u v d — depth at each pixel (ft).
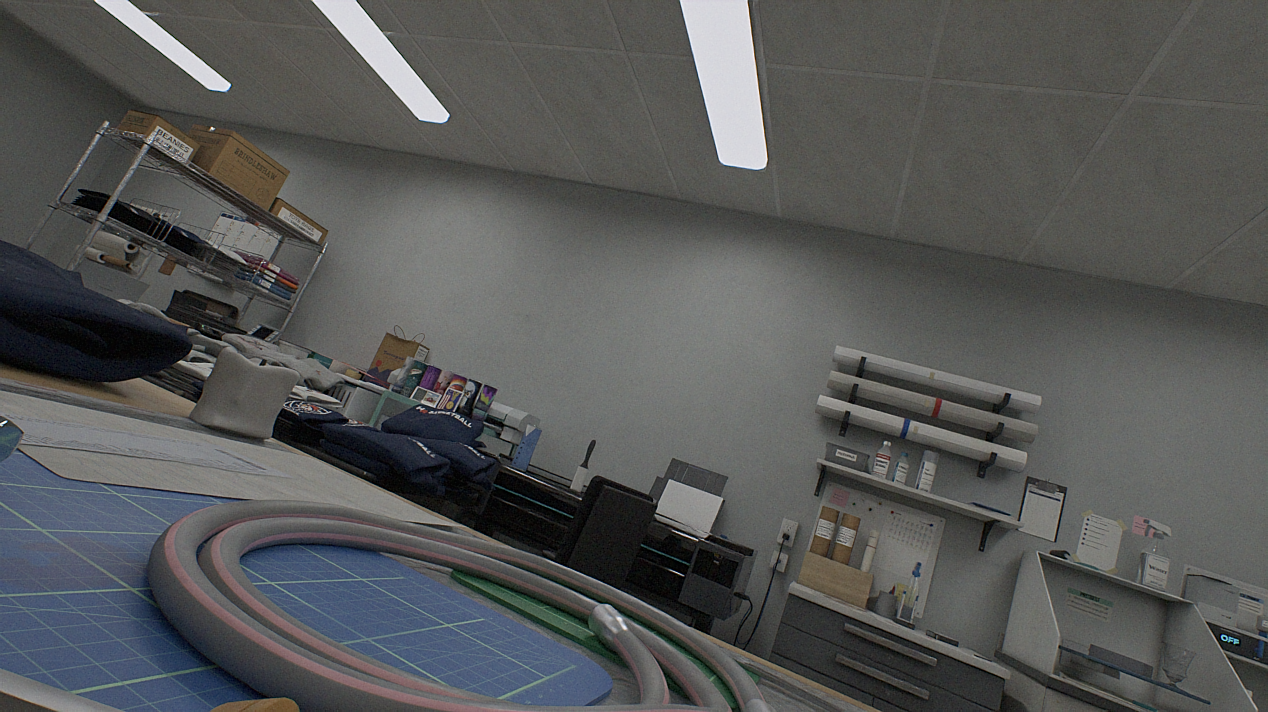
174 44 12.909
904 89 7.189
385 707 0.468
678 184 11.249
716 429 10.217
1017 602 7.981
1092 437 8.678
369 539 1.040
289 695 0.470
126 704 0.415
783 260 10.856
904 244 10.343
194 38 12.556
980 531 8.689
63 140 16.772
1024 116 6.931
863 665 7.048
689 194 11.459
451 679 0.654
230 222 15.283
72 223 17.205
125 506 0.810
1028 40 6.032
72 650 0.453
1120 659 6.841
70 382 1.684
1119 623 7.796
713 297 10.999
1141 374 8.762
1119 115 6.468
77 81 16.714
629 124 9.953
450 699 0.489
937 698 6.845
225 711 0.314
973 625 8.354
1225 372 8.493
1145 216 7.742
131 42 13.899
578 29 8.212
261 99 14.348
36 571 0.551
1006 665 7.672
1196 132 6.347
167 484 0.983
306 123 14.755
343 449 6.495
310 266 14.047
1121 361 8.884
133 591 0.580
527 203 12.862
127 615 0.532
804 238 10.881
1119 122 6.558
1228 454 8.186
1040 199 8.136
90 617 0.507
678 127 9.551
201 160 11.077
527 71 9.543
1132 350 8.891
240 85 14.005
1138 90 6.117
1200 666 6.812
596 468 10.574
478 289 12.493
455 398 9.790
